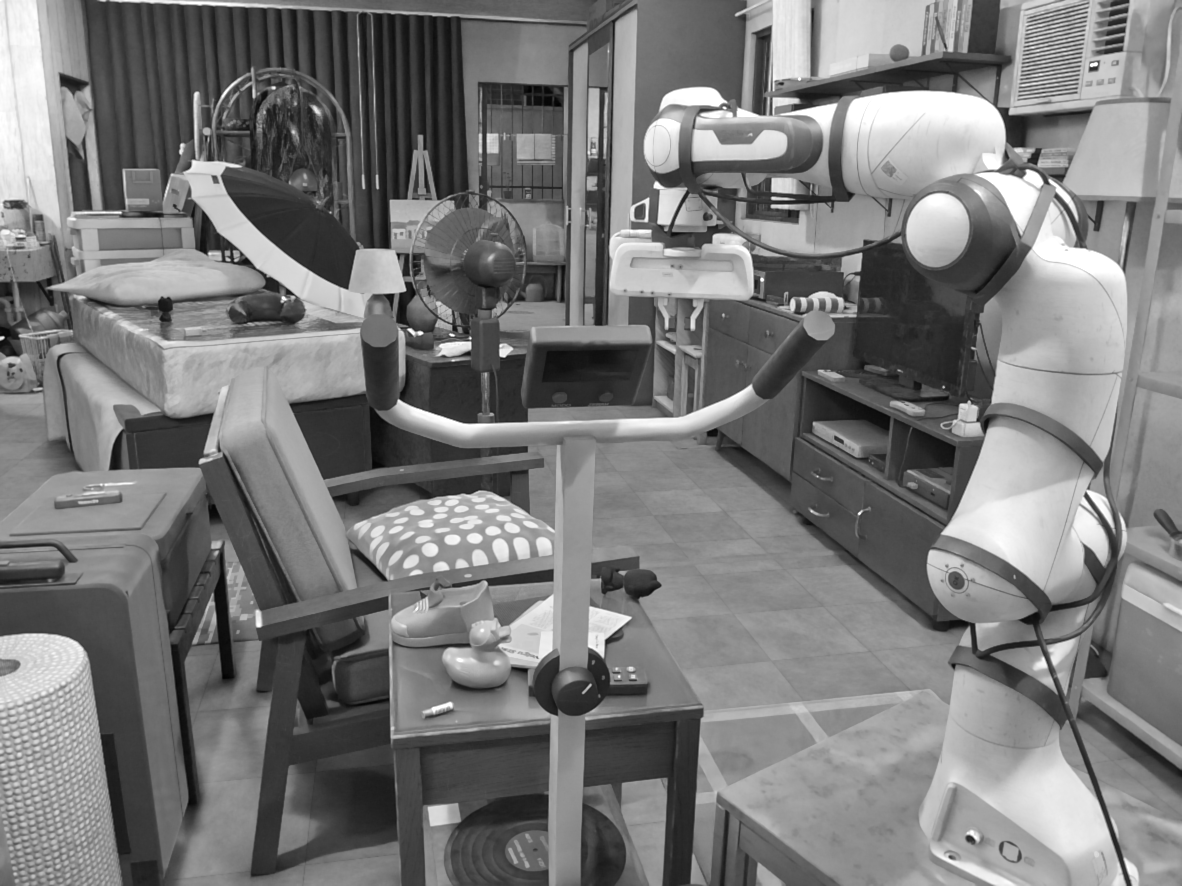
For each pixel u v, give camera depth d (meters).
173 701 1.762
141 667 1.555
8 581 1.464
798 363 0.906
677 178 1.127
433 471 2.330
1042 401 0.852
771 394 0.977
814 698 2.382
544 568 1.733
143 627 1.578
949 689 2.435
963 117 0.896
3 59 5.894
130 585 1.522
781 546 3.405
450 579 1.693
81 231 4.752
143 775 1.573
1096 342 0.828
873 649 2.645
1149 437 2.480
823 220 4.309
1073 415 0.844
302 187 5.654
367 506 3.739
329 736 1.700
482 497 2.218
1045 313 0.840
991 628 0.971
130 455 3.161
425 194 7.319
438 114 7.532
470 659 1.285
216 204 4.551
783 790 1.090
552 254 10.651
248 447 1.588
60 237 6.240
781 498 3.939
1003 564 0.840
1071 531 0.891
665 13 5.014
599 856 1.523
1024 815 0.924
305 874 1.732
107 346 3.799
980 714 0.948
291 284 4.582
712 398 4.500
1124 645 2.162
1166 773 2.082
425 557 1.909
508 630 1.286
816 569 3.202
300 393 3.426
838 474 3.249
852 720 2.278
